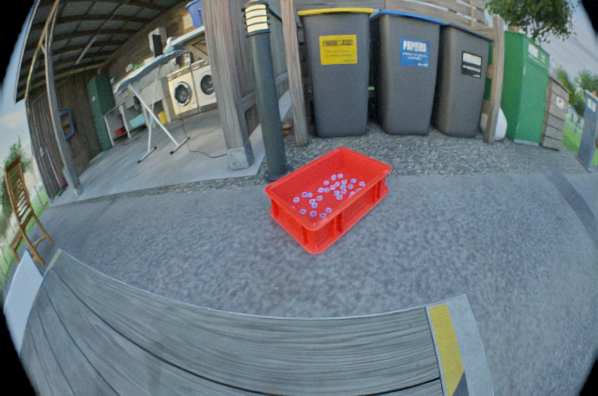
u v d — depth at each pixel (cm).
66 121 222.4
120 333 44.1
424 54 108.1
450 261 57.4
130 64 319.0
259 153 140.2
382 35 111.1
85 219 106.7
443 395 28.5
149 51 311.9
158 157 180.1
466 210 74.0
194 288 61.2
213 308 55.4
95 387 21.8
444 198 82.5
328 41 111.8
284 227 80.6
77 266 64.4
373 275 59.9
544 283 34.1
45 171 163.6
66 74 189.6
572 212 46.3
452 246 61.8
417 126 137.9
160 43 131.3
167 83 321.2
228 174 121.9
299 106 127.9
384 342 43.5
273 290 60.0
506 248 53.3
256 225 84.0
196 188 115.1
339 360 42.0
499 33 76.8
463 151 117.2
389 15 97.2
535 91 95.0
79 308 44.1
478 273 50.5
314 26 106.9
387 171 84.6
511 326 32.1
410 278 56.4
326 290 58.3
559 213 52.1
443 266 56.7
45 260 61.4
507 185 81.8
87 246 78.9
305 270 64.8
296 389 37.3
